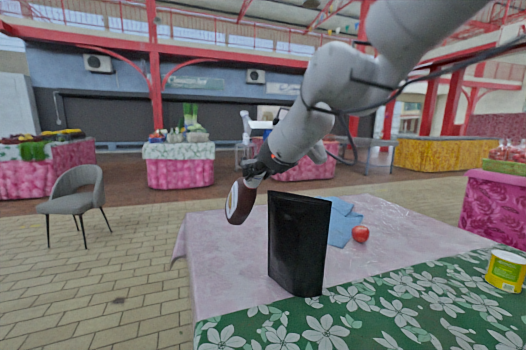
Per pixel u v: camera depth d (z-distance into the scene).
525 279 0.763
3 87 7.578
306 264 0.650
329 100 0.274
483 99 17.288
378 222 1.186
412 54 0.202
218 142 10.607
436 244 0.973
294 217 0.652
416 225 1.156
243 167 0.461
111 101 8.987
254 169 0.505
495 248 0.950
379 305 0.635
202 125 10.308
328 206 0.610
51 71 8.149
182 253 1.321
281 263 0.685
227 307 0.624
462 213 2.360
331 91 0.260
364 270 0.791
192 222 1.155
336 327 0.564
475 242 0.998
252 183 0.567
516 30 6.631
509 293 0.697
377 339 0.535
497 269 0.715
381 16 0.195
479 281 0.745
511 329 0.574
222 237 1.010
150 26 7.962
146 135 9.637
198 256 0.862
